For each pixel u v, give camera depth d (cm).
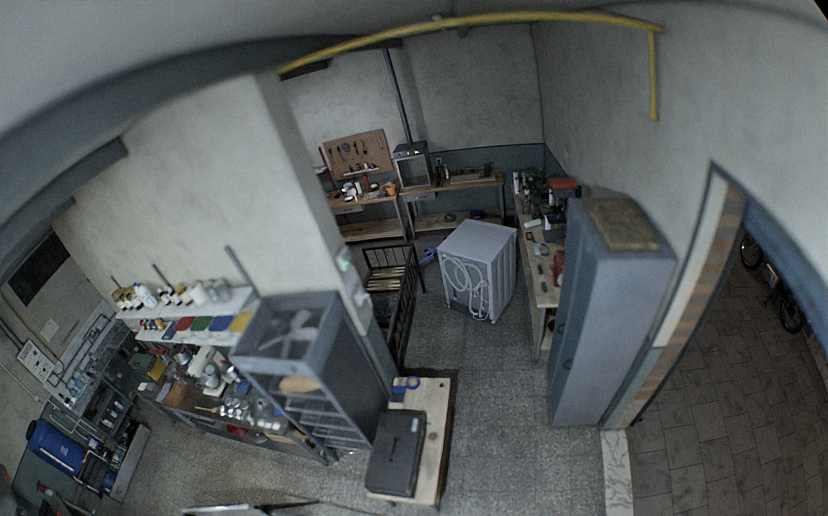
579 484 201.3
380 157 461.6
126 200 161.3
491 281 299.8
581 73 182.5
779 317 196.6
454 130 409.4
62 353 305.4
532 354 302.3
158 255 195.8
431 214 515.6
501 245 297.4
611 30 108.6
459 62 334.7
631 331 148.5
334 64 363.2
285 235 162.2
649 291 126.9
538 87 332.5
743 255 270.8
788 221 36.5
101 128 44.7
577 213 152.9
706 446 169.8
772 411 145.0
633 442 206.3
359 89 387.9
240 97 108.7
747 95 37.1
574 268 170.9
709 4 28.9
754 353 194.3
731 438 159.5
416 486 191.6
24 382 233.7
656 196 124.6
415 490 189.0
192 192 150.3
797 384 137.0
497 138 403.0
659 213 124.7
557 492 203.5
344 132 442.0
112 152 123.1
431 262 449.4
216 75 76.0
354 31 162.0
